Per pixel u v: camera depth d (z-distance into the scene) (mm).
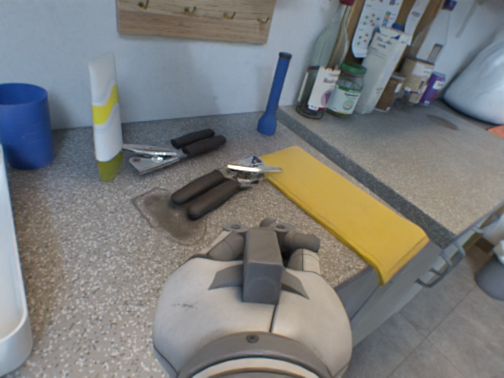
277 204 454
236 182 445
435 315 1456
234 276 126
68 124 506
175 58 543
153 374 241
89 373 232
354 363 1185
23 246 308
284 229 211
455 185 609
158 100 574
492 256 1629
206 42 558
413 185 571
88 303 276
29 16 392
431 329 1386
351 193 514
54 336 247
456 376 1223
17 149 376
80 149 463
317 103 706
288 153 578
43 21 404
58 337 247
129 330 264
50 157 417
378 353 1239
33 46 414
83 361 237
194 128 594
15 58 411
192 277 135
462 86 1129
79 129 508
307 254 196
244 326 104
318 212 450
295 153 584
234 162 497
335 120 764
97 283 293
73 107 494
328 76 667
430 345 1317
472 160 743
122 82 515
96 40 455
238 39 575
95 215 363
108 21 448
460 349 1330
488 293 1631
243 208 431
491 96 1048
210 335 105
